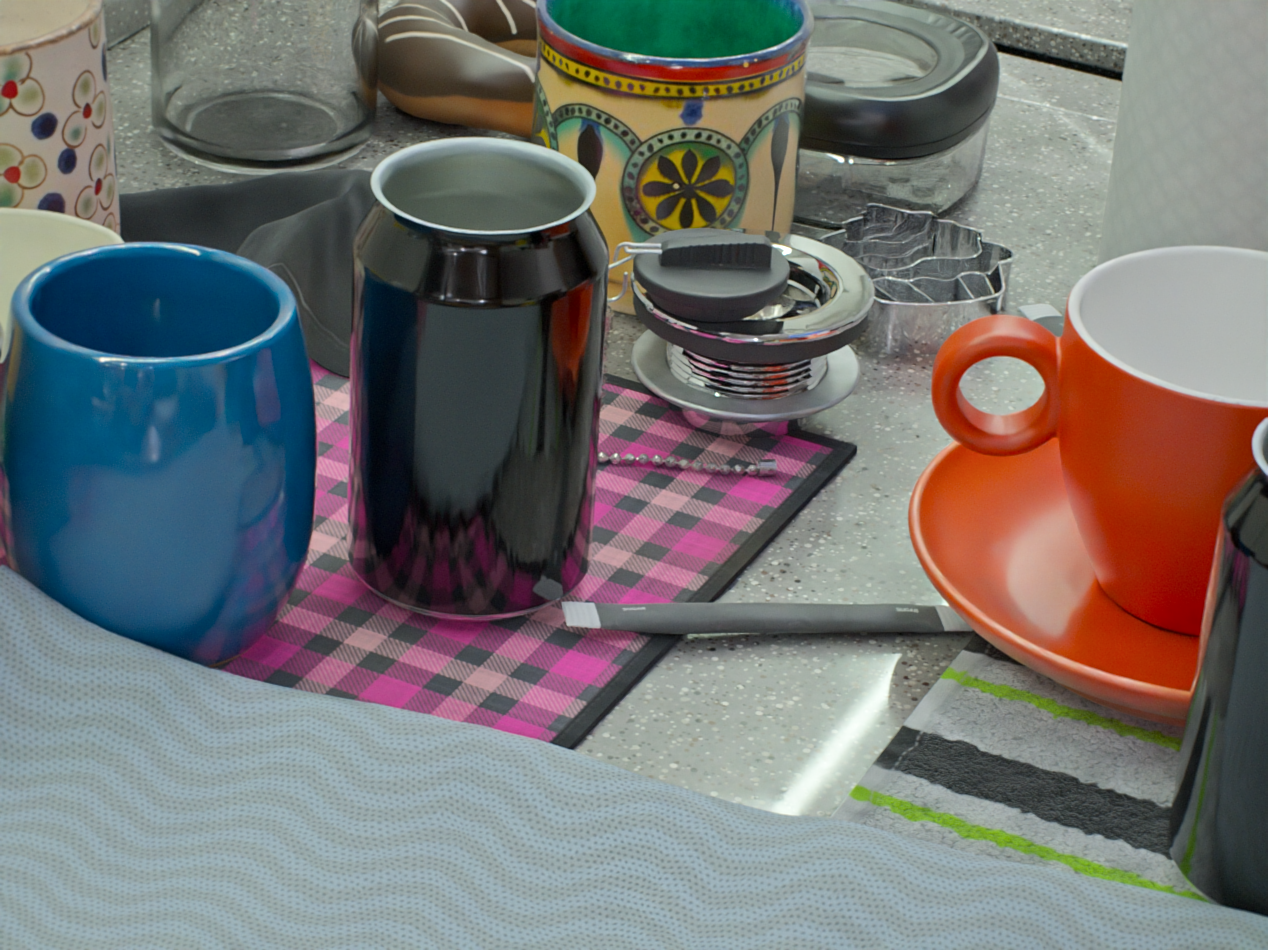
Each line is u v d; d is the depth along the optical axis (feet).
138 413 2.743
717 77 3.383
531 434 2.888
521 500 2.917
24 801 2.722
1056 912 2.610
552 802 2.718
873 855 2.651
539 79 3.489
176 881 2.649
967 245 3.649
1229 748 2.598
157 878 2.650
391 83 3.880
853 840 2.672
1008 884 2.629
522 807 2.716
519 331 2.832
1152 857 2.754
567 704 2.905
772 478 3.257
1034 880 2.637
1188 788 2.663
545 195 2.982
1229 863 2.635
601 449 3.286
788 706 2.936
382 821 2.705
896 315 3.484
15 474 2.817
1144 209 3.540
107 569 2.807
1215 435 2.806
